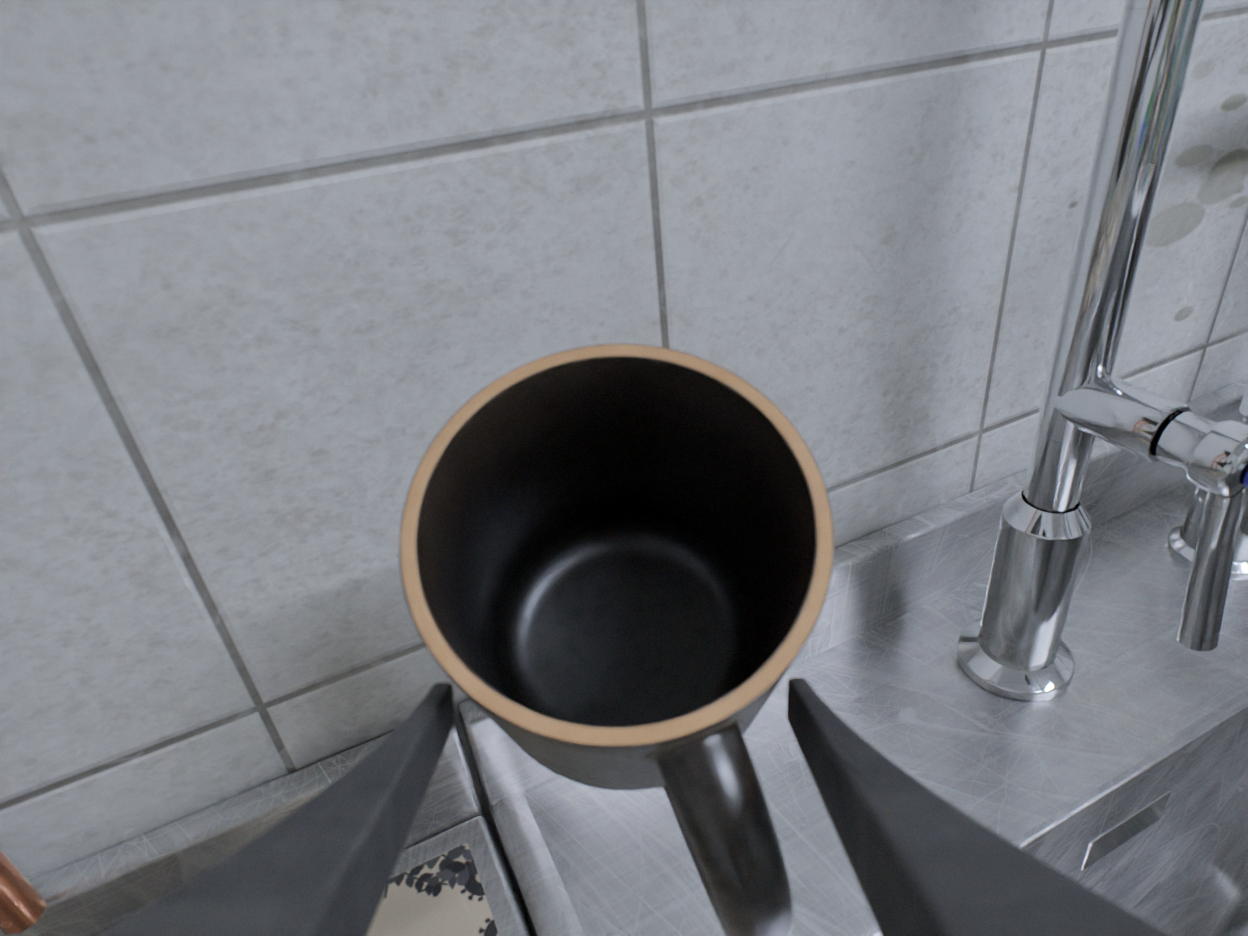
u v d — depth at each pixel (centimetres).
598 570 24.1
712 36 28.8
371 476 30.6
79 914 31.8
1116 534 52.9
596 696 22.4
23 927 29.4
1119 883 43.9
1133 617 46.5
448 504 17.1
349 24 23.8
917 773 39.1
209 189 24.1
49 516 26.2
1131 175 29.6
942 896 9.4
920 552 46.2
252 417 27.7
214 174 24.0
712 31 28.7
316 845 10.5
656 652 23.0
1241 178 46.4
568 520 23.7
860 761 12.8
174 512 28.0
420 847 38.1
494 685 19.7
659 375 17.5
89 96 21.9
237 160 24.1
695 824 14.0
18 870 29.4
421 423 30.6
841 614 45.5
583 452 20.5
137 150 22.9
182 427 26.8
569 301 31.0
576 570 24.1
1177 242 46.4
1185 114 41.8
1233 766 44.2
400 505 31.8
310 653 33.0
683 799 14.1
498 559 21.5
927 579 47.8
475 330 29.8
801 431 39.8
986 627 42.9
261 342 26.7
